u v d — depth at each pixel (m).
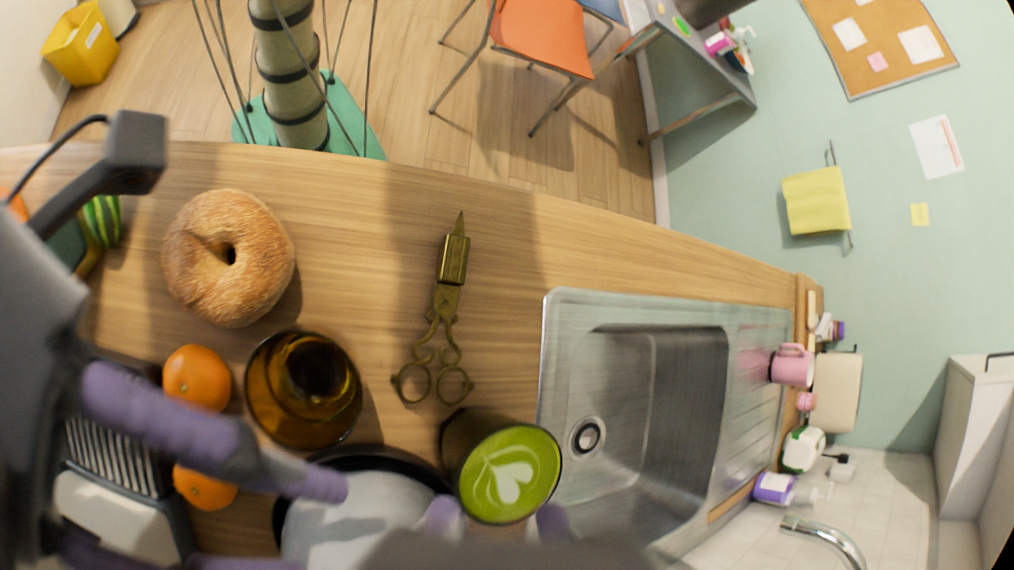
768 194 1.098
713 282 0.469
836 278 0.795
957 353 0.264
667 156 1.665
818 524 0.159
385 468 0.235
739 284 0.510
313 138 0.816
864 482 0.379
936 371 0.339
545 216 0.347
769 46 0.982
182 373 0.162
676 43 1.541
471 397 0.297
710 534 0.452
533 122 1.452
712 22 0.860
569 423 0.533
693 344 0.549
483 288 0.312
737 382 0.497
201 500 0.150
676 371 0.576
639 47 1.700
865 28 0.481
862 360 0.578
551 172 1.460
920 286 0.451
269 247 0.202
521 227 0.334
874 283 0.639
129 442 0.132
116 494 0.108
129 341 0.174
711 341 0.513
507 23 0.913
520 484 0.214
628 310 0.379
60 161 0.129
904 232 0.519
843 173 0.756
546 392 0.324
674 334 0.577
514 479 0.213
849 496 0.366
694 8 0.833
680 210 1.574
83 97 0.567
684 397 0.547
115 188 0.063
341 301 0.261
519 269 0.329
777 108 1.013
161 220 0.197
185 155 0.209
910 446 0.360
